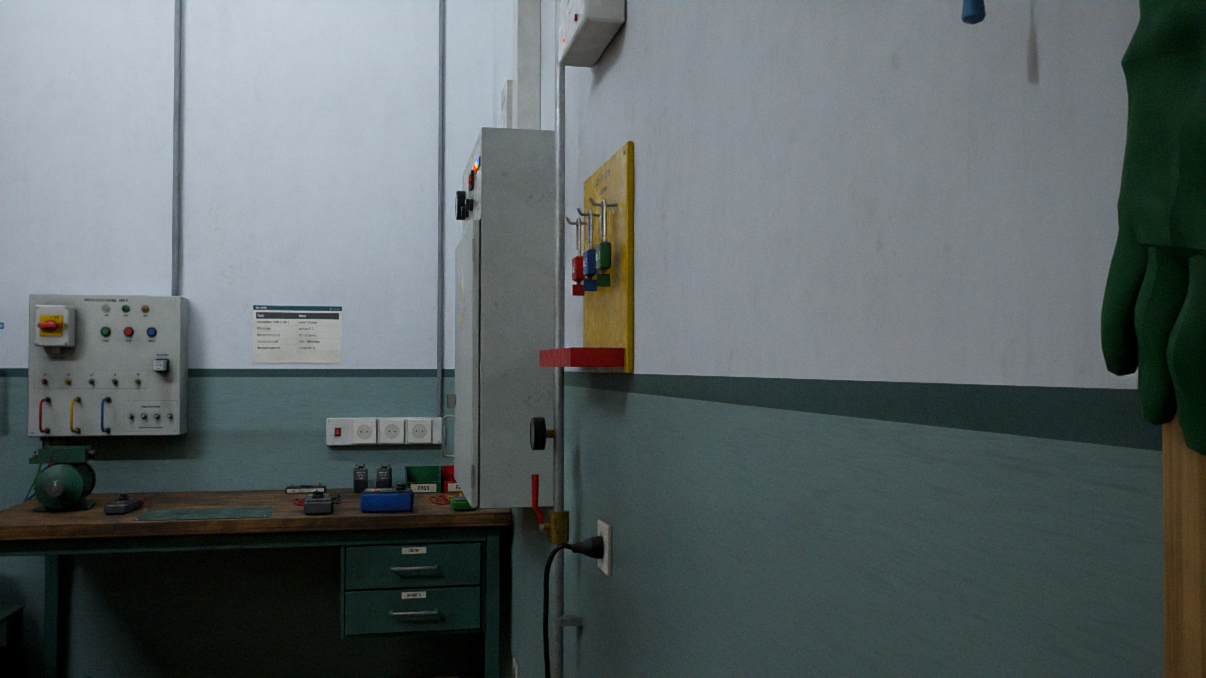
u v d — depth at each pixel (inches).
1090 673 21.77
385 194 143.99
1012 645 24.48
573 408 82.39
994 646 25.20
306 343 141.31
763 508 40.71
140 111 137.58
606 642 69.49
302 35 142.09
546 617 69.70
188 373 138.17
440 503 125.32
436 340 145.04
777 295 39.40
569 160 84.97
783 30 38.98
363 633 117.17
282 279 140.91
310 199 141.88
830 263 34.70
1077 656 22.18
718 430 46.30
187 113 138.80
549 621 93.75
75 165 135.79
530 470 90.47
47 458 118.91
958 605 26.80
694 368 49.99
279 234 140.94
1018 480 24.29
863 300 32.27
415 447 144.15
